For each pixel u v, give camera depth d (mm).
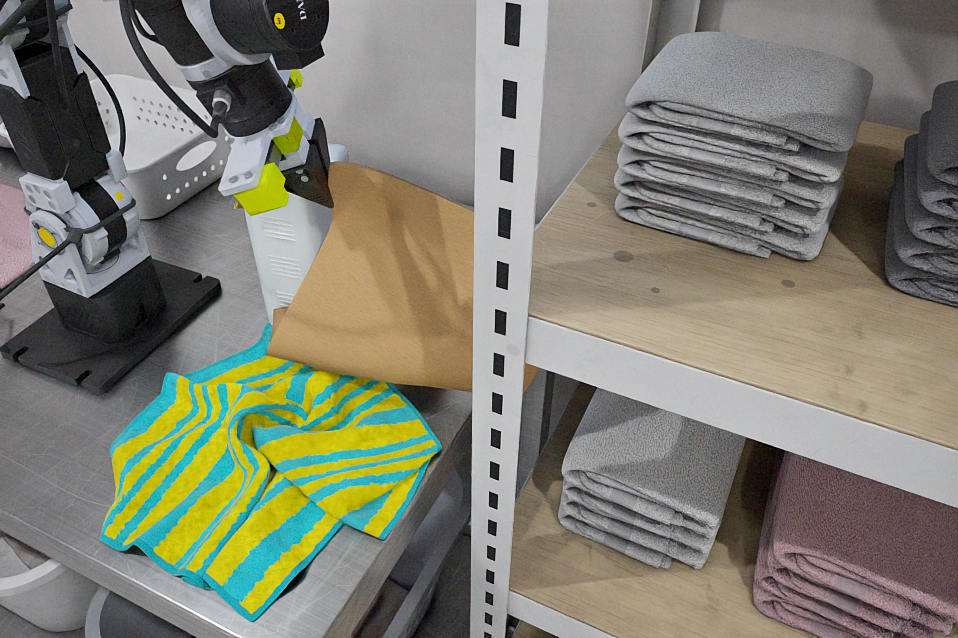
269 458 619
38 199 647
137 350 738
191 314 793
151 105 1066
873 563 614
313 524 600
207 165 973
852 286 506
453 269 609
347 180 601
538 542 732
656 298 494
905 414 419
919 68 674
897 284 499
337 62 949
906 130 681
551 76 833
